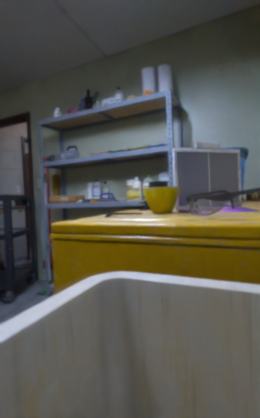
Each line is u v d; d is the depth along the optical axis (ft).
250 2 6.017
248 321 0.881
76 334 0.899
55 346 0.801
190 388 0.967
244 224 1.203
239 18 6.292
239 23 6.296
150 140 7.472
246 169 6.344
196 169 2.620
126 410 1.077
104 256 1.552
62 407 0.806
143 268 1.436
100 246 1.562
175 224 1.351
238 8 6.195
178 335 0.992
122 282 1.105
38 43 7.222
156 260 1.399
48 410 0.753
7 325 0.712
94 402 0.960
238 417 0.889
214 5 6.063
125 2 5.850
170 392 1.002
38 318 0.750
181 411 0.980
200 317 0.955
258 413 0.862
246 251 1.192
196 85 6.819
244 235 1.193
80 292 0.944
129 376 1.081
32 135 9.618
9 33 6.744
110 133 8.077
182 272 1.335
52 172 9.235
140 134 7.610
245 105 6.302
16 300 7.786
